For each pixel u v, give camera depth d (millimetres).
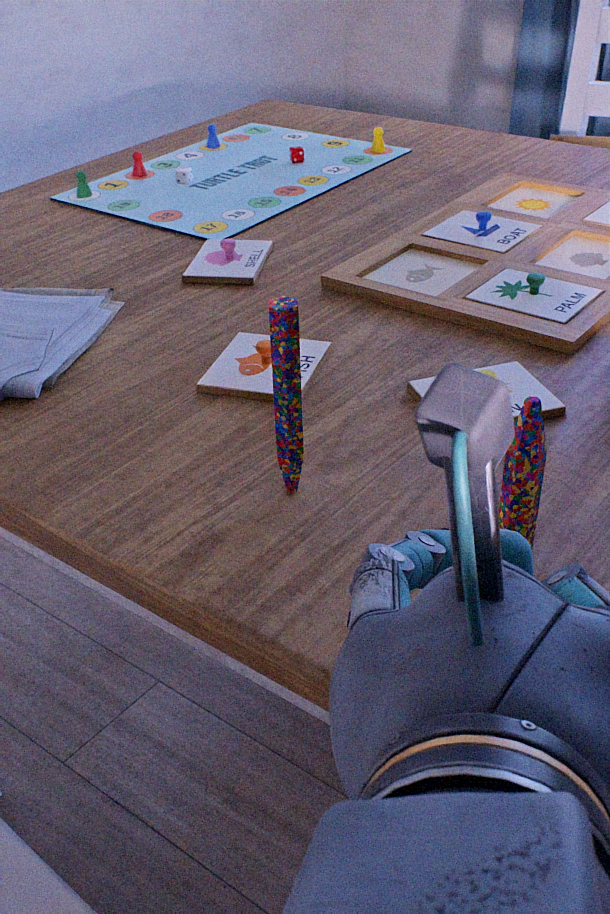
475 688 220
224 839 1258
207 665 1517
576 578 300
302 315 802
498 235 894
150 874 1222
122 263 917
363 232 952
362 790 216
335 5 3309
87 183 1072
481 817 169
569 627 240
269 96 3206
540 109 2943
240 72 3060
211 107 3013
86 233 989
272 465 620
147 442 651
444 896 150
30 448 652
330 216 994
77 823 1289
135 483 611
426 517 567
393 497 585
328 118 1308
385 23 3276
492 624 232
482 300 780
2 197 1099
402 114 3407
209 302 833
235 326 792
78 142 2659
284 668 489
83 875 1225
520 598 242
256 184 1081
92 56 2596
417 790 195
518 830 163
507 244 875
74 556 578
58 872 1231
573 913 141
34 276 901
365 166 1115
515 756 193
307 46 3269
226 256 893
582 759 205
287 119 1315
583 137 1450
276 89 3221
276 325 521
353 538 554
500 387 219
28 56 2444
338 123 1285
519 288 796
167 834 1269
